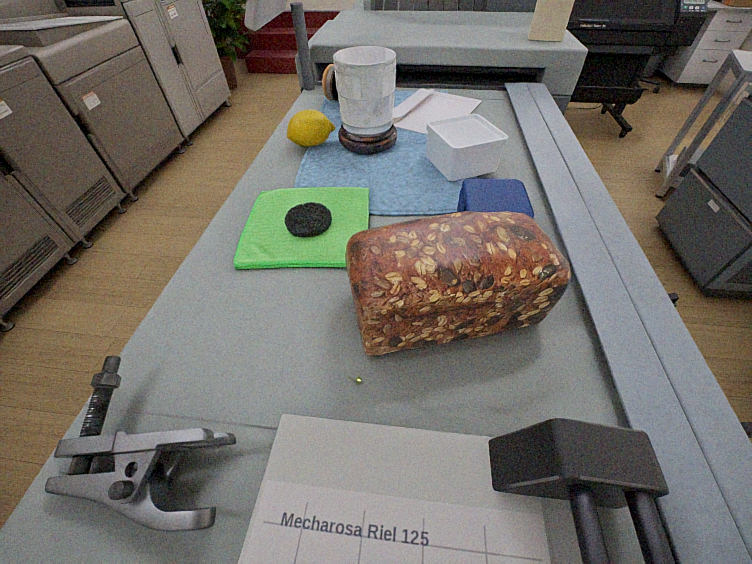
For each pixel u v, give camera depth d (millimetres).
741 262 1569
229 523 296
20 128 1649
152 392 377
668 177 2248
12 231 1652
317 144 724
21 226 1690
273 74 4173
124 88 2225
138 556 280
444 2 1296
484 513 280
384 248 346
